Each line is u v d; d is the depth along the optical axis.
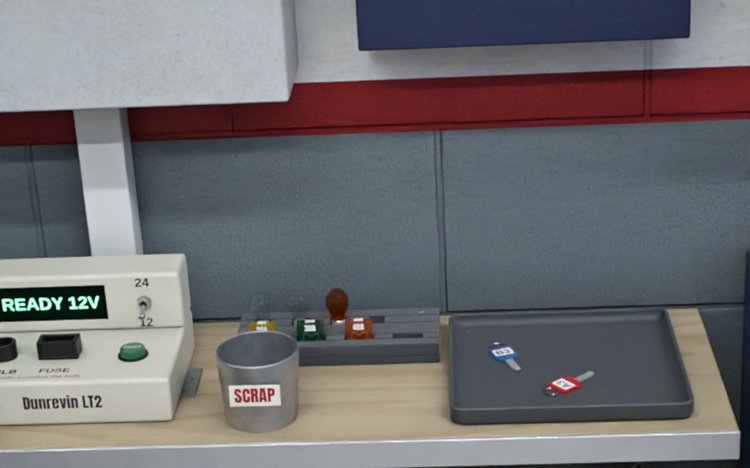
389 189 1.811
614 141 1.779
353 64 1.757
